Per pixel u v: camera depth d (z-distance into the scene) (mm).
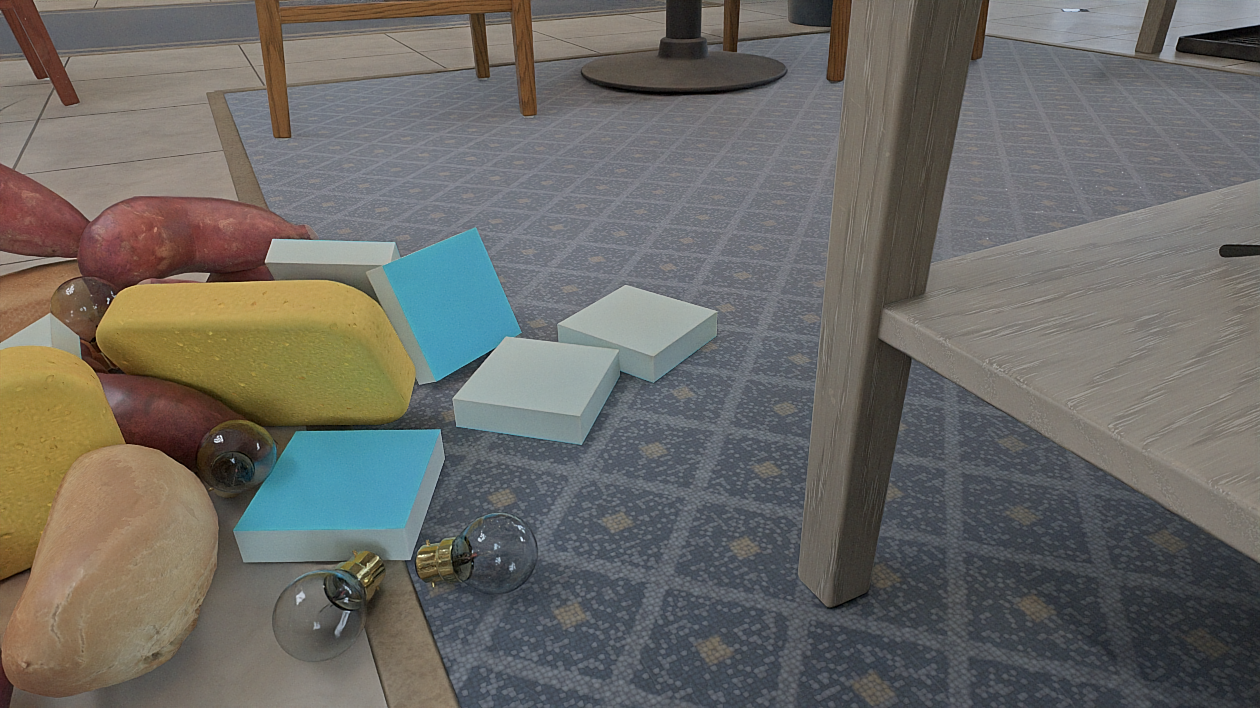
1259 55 1791
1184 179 1109
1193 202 472
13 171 641
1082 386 301
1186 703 402
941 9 305
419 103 1607
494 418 607
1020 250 415
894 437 411
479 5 1375
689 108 1534
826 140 1319
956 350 331
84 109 1595
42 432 455
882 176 334
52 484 472
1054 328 341
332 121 1486
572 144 1325
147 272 644
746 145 1302
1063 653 429
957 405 635
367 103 1614
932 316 352
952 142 338
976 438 596
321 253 675
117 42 2346
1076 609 454
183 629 407
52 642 355
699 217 1015
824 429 415
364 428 621
